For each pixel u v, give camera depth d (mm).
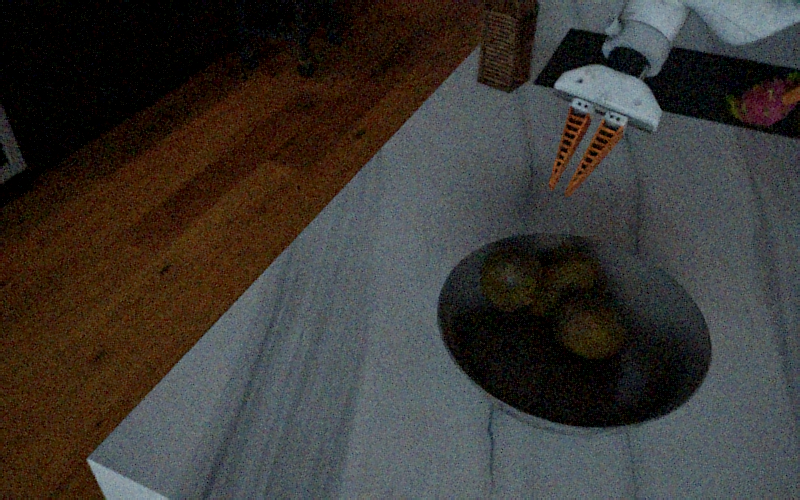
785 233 1020
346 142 2827
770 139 1223
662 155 1177
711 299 910
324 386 790
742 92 1352
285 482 697
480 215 1041
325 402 773
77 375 1889
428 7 3951
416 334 854
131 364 1921
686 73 1412
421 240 993
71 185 2566
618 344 772
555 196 1081
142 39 2804
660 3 823
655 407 730
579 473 711
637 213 1051
